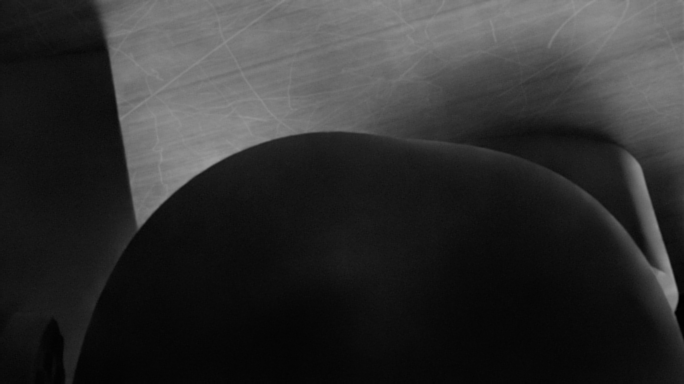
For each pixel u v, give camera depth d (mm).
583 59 557
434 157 164
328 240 154
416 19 520
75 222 479
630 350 158
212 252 157
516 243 156
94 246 476
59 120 492
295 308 151
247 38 513
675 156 624
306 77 536
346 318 150
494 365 149
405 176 161
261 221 157
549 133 591
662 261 597
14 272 471
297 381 148
